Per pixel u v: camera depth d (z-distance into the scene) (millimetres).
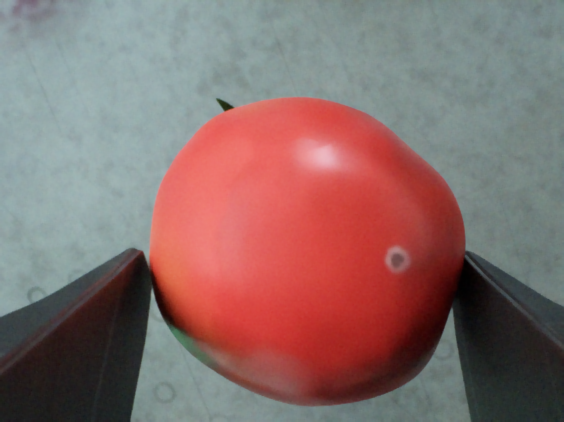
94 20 244
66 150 255
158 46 245
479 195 250
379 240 120
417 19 237
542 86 240
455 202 135
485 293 126
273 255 118
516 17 235
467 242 254
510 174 247
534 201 249
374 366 128
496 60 239
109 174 256
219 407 274
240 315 120
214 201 121
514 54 238
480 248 254
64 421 102
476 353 134
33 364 90
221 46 243
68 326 101
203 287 122
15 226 263
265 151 119
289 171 118
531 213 250
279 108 126
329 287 119
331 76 243
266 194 118
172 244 128
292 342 121
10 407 84
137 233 260
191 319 126
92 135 253
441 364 265
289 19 240
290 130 121
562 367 93
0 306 270
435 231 126
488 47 238
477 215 251
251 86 246
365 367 127
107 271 123
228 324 122
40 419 93
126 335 131
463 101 243
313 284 119
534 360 103
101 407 118
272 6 239
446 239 129
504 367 118
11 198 260
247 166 119
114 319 123
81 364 107
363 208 119
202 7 241
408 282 124
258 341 122
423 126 245
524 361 108
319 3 238
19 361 85
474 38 238
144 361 272
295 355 123
